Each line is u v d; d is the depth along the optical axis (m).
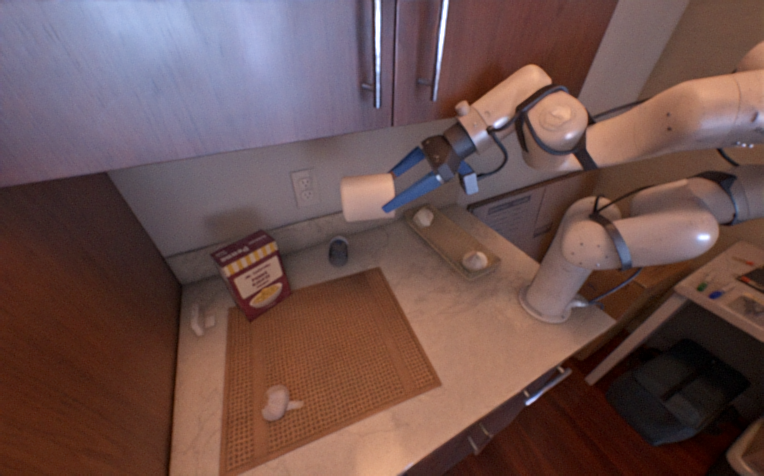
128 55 0.265
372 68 0.341
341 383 0.565
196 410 0.526
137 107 0.288
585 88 1.126
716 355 1.357
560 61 0.531
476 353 0.622
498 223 1.295
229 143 0.347
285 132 0.370
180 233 0.701
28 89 0.248
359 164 0.832
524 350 0.629
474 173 0.483
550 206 1.440
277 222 0.812
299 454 0.475
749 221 1.146
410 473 0.686
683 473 1.167
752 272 1.016
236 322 0.673
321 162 0.771
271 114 0.350
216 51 0.292
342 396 0.546
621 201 1.532
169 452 0.477
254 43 0.303
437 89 0.392
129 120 0.291
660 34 1.156
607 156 0.424
